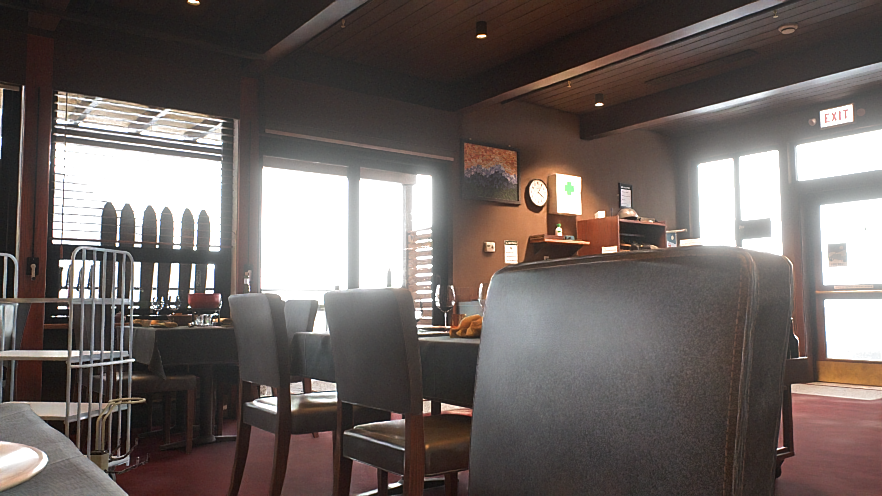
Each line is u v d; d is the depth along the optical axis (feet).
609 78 22.514
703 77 22.466
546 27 18.362
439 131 22.194
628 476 2.254
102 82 16.664
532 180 24.856
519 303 3.005
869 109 24.336
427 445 6.772
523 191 24.735
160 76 17.481
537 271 2.966
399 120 21.296
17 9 15.682
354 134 20.342
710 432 2.011
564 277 2.776
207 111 18.140
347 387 7.550
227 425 17.233
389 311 6.701
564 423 2.579
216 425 16.612
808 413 18.625
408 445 6.643
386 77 21.538
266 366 9.203
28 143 15.651
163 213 17.526
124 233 16.955
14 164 15.861
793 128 26.426
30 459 1.610
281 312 8.985
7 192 15.989
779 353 2.036
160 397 17.314
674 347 2.178
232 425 17.229
